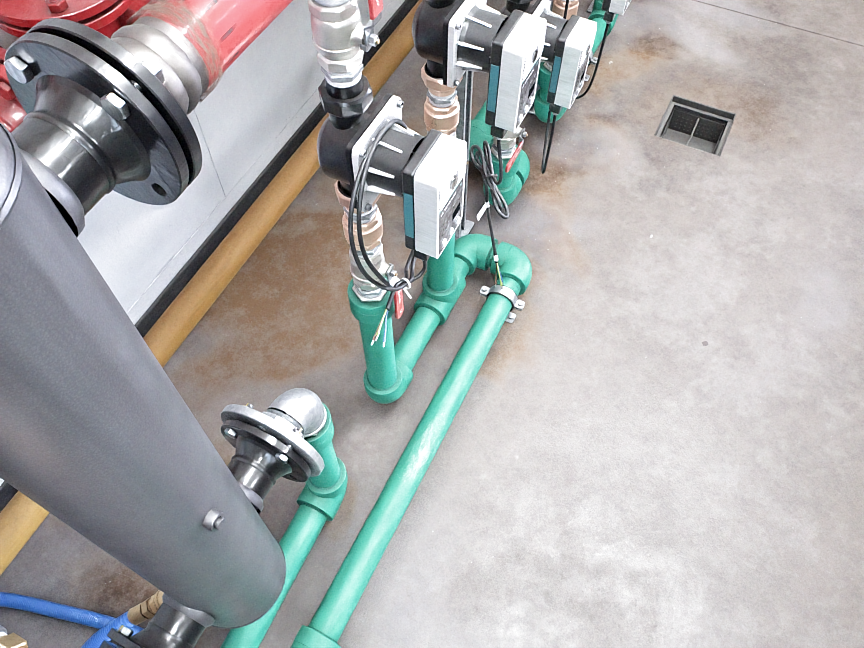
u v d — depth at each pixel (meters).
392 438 1.680
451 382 1.643
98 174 0.555
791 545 1.545
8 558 1.144
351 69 0.890
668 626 1.462
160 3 0.605
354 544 1.465
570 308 1.866
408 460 1.545
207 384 1.757
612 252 1.960
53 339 0.510
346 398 1.735
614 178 2.104
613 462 1.646
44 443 0.571
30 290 0.474
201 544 0.876
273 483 1.141
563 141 2.184
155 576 0.906
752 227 2.005
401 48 1.767
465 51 1.125
